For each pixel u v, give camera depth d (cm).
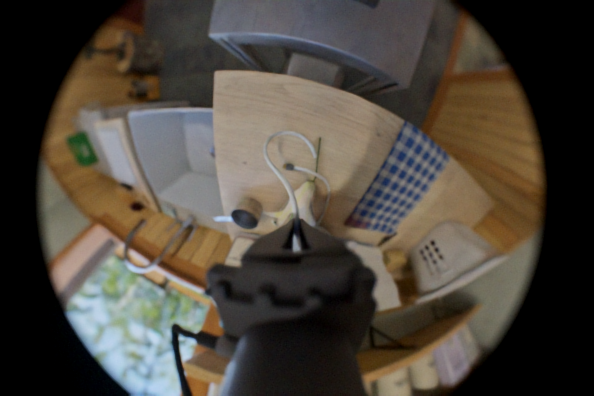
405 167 23.2
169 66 63.5
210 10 37.7
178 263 39.9
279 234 8.3
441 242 29.8
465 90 34.1
